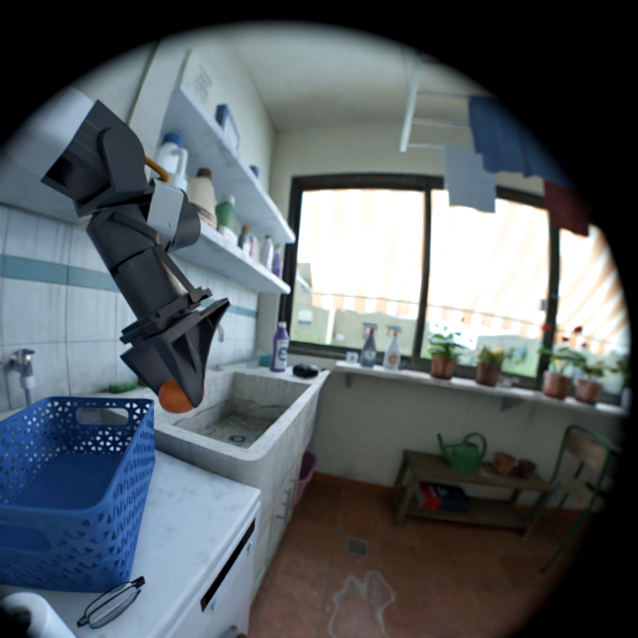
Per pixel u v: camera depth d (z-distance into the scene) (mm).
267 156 1277
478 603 603
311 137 1250
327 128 1197
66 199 309
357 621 634
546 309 959
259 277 1092
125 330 208
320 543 1058
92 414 432
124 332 207
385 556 956
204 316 208
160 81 247
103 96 188
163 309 185
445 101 749
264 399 1111
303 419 727
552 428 990
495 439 1159
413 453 1312
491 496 1195
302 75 807
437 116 878
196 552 206
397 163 1104
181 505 273
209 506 281
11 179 204
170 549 203
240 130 930
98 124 98
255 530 329
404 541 1045
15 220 291
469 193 640
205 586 187
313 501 1408
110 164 117
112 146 112
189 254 772
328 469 1609
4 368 341
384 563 913
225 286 1157
